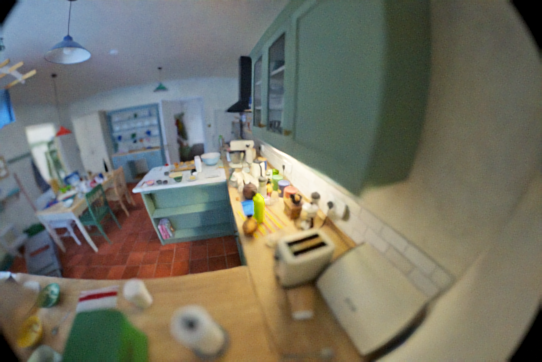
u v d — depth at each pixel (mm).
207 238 2005
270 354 353
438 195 366
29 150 1228
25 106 981
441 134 334
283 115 793
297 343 386
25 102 929
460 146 278
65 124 2202
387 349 291
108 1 416
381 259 513
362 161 372
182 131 5910
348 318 407
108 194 2071
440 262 337
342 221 877
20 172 1032
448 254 313
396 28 214
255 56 1100
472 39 140
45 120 1561
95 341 171
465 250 257
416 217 451
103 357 147
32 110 1172
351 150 414
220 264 1642
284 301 547
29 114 1118
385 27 209
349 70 353
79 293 373
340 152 459
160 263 1538
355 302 419
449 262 304
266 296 570
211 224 2108
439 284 317
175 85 3245
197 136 8339
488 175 201
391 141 351
